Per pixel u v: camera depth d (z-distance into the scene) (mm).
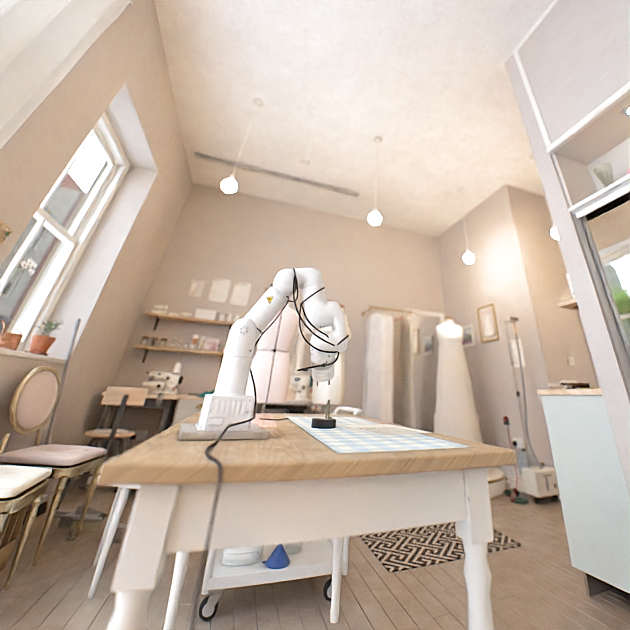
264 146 3807
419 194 4649
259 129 3558
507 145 3690
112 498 2283
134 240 2988
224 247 4256
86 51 1755
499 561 1652
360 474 547
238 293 4052
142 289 3448
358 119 3399
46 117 1576
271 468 503
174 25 2518
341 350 968
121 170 2990
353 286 4735
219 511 493
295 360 3890
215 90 3092
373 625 1153
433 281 5351
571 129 1919
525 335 3471
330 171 4215
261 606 1232
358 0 2344
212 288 3956
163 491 471
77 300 2444
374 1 2348
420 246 5597
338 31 2558
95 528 1777
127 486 1357
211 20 2485
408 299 4998
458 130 3503
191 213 4292
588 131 1890
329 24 2508
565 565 1591
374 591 1375
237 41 2642
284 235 4685
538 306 3503
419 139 3645
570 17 2120
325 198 4806
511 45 2620
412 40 2612
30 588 1159
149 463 450
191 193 4423
